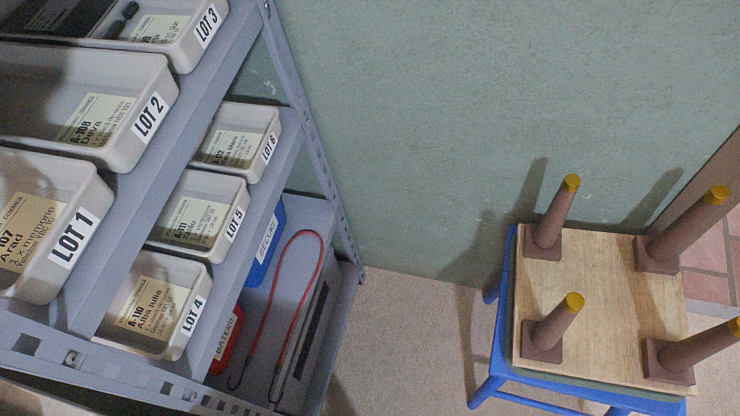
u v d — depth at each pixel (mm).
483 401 1077
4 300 386
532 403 999
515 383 1167
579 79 588
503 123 696
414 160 846
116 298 621
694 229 646
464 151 782
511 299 784
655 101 585
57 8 554
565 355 710
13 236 415
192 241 647
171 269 625
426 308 1302
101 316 395
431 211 994
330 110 786
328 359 1194
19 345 362
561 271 777
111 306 616
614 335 713
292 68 663
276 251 968
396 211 1038
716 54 509
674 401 688
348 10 595
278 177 687
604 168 721
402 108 730
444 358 1226
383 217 1083
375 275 1378
